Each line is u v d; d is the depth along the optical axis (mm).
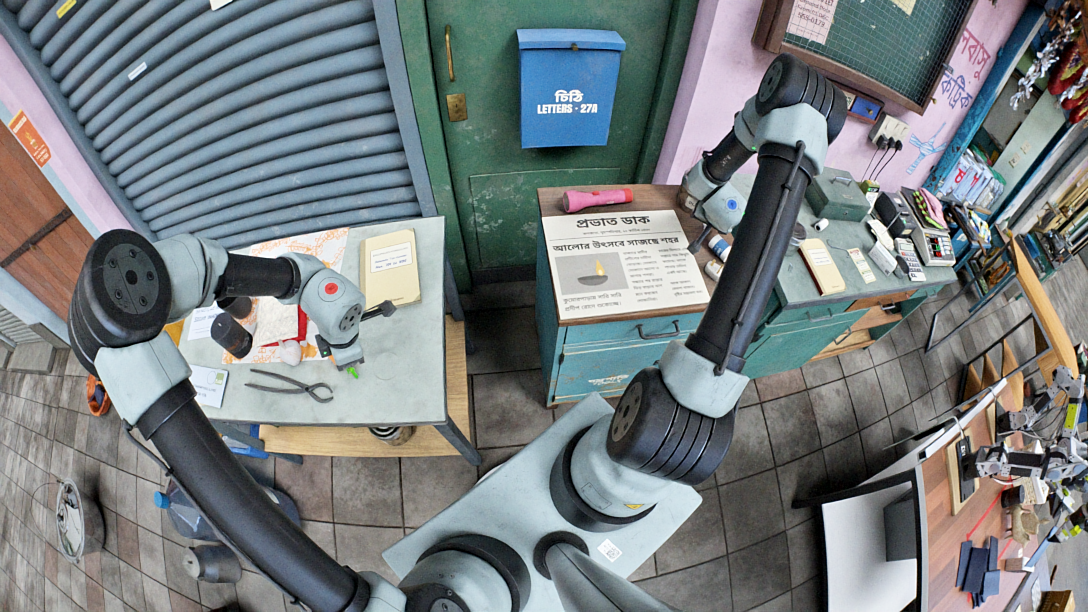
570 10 768
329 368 760
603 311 836
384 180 1185
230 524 214
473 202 1320
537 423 1469
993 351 1565
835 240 960
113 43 362
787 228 383
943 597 353
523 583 486
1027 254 1470
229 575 932
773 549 1166
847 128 926
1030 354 1503
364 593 281
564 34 787
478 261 1619
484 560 482
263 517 240
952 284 1909
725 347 404
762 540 1197
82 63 328
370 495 1292
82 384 1284
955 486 526
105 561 722
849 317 1055
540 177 1258
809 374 1563
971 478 486
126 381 166
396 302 829
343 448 1112
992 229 1384
